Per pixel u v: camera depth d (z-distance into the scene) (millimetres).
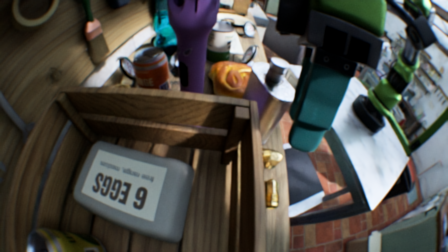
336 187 1179
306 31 70
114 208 123
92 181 132
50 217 104
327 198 915
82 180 129
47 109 116
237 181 172
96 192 126
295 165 983
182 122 185
